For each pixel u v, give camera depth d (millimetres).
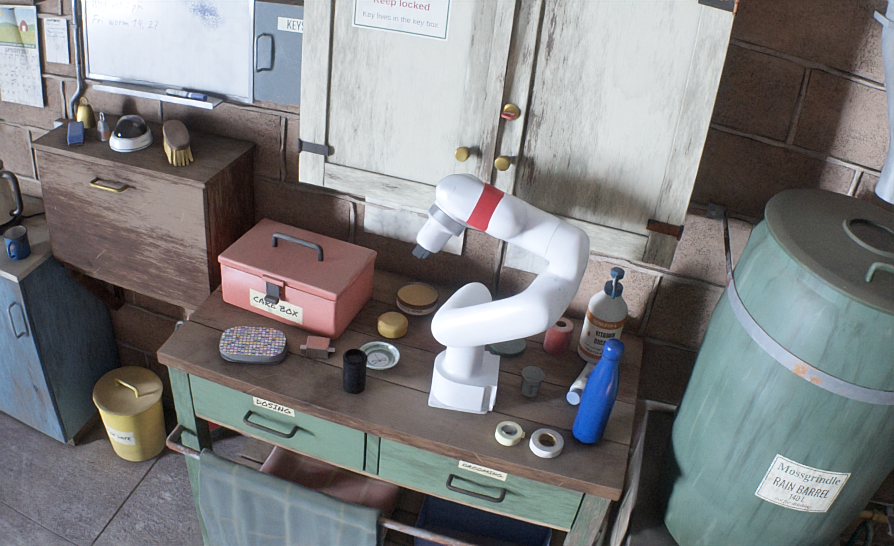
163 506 2291
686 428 1506
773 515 1330
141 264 1967
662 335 1890
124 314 2499
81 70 2025
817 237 1244
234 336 1695
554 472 1476
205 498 1798
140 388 2405
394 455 1610
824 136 1501
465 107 1451
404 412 1589
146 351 2556
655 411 1998
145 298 2420
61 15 1943
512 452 1516
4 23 2009
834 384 1159
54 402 2264
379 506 2086
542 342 1841
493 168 1499
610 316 1700
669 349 1905
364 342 1776
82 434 2475
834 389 1162
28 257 2048
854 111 1448
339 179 1621
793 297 1202
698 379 1473
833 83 1436
